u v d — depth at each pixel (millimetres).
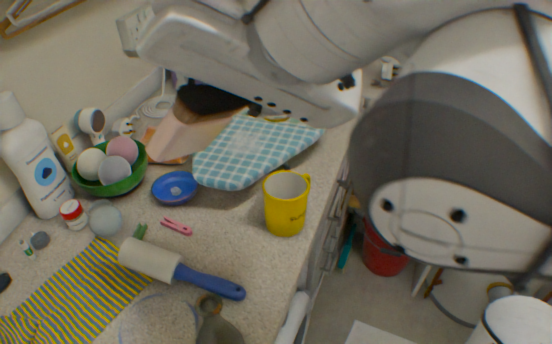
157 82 1074
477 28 145
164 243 689
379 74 1084
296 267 637
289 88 303
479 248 141
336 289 1661
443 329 1495
